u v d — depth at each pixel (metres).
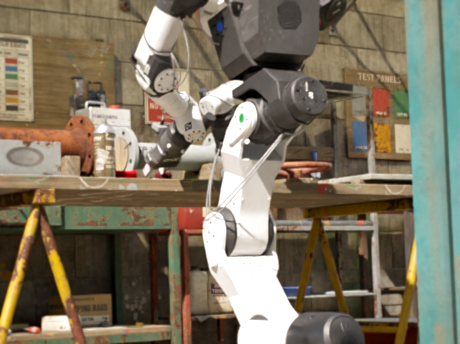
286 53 3.159
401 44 7.608
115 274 6.124
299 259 6.953
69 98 5.954
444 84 1.116
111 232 5.897
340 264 7.052
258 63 3.184
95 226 5.456
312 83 3.086
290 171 4.064
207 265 6.560
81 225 5.413
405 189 4.144
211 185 3.652
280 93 3.087
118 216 5.533
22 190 3.331
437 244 1.108
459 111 1.082
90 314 5.818
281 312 3.183
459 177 1.080
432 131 1.116
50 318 5.458
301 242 6.973
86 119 3.726
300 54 3.182
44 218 3.331
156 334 5.629
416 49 1.136
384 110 7.436
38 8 6.076
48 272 5.979
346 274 7.160
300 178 4.054
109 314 5.888
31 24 6.045
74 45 6.131
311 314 3.009
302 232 6.900
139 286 6.288
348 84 6.876
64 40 6.099
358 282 7.211
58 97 6.049
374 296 6.791
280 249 6.875
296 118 3.084
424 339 1.119
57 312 5.803
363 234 7.115
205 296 6.079
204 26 3.317
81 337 3.368
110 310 5.894
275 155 3.316
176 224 5.715
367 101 6.877
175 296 5.676
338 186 3.960
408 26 1.146
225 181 3.341
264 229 3.324
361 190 4.020
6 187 3.244
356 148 7.267
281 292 3.253
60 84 6.063
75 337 3.368
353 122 7.271
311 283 6.991
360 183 4.239
